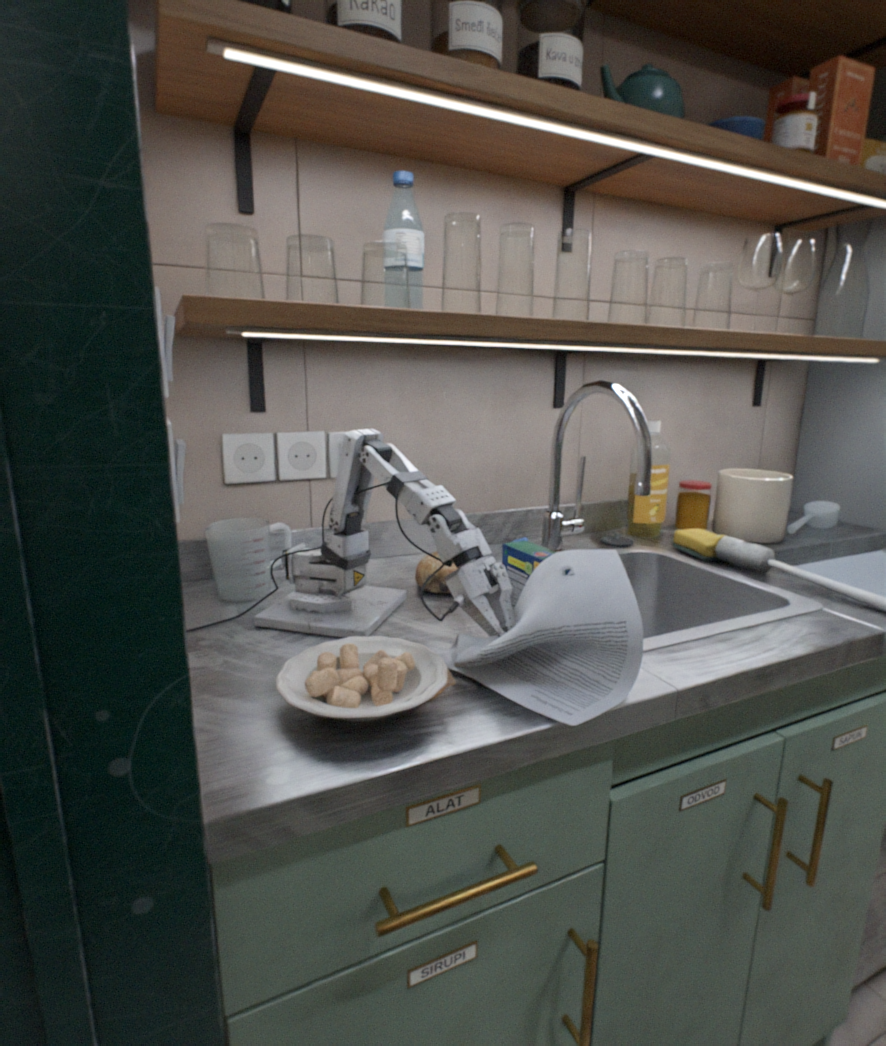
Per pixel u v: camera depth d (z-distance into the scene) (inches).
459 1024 26.31
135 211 13.33
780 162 41.66
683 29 47.29
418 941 24.34
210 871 20.37
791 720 33.92
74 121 12.55
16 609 13.69
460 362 46.44
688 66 49.81
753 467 63.55
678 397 56.95
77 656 14.70
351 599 34.06
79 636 14.62
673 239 52.81
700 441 59.39
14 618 13.71
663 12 45.14
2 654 13.76
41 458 13.53
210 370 38.95
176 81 30.91
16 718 14.15
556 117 34.57
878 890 45.52
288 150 38.26
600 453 54.27
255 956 21.13
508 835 25.24
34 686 14.18
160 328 18.03
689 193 48.14
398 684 25.44
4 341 12.81
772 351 46.51
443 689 26.70
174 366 38.00
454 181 43.29
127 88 12.82
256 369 39.79
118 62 12.66
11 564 13.47
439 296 44.61
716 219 54.44
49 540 13.93
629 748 28.47
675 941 32.21
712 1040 36.06
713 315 56.73
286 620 32.55
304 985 22.52
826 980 41.04
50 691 14.60
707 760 30.70
